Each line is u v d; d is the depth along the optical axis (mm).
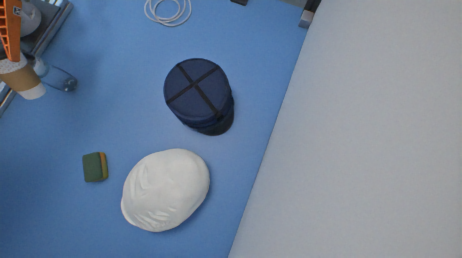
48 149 607
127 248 550
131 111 634
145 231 559
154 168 505
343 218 119
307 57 479
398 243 79
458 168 68
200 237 556
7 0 340
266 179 412
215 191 583
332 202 137
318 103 254
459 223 62
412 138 92
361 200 110
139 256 546
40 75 531
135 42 686
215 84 535
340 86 202
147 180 503
